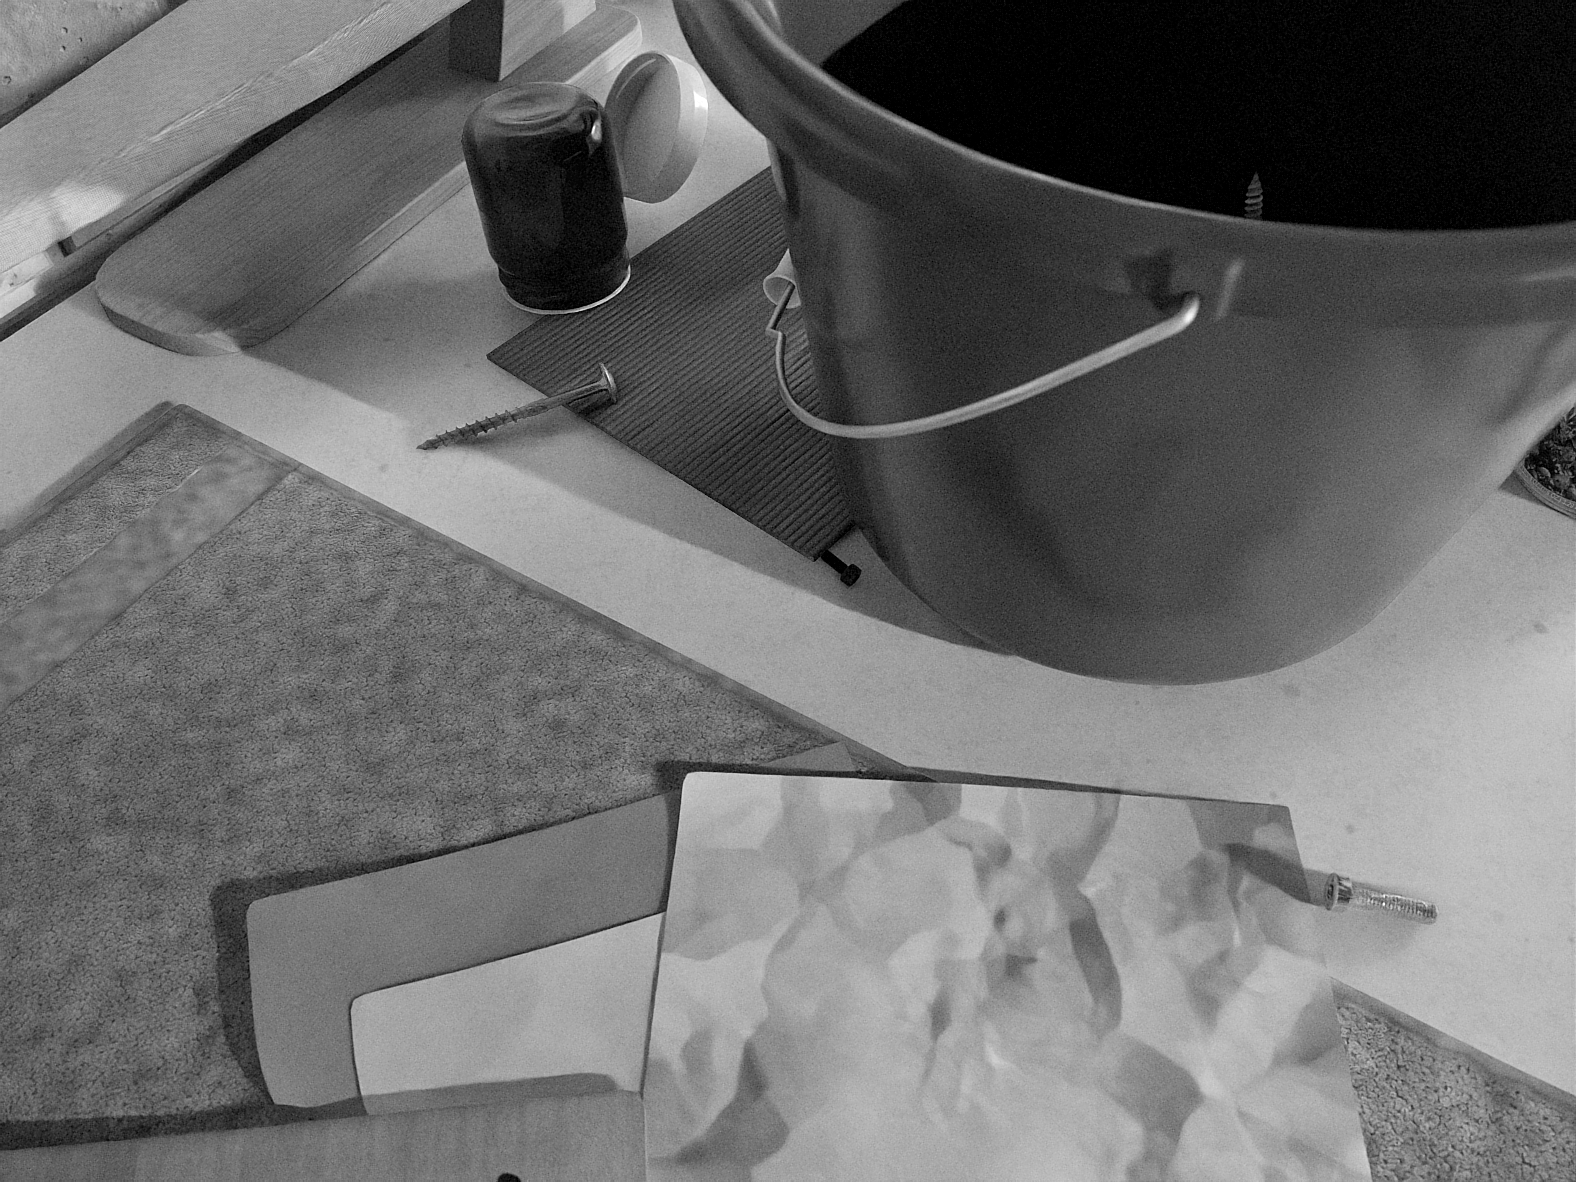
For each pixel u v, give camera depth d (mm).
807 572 545
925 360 382
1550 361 339
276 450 594
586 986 427
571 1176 385
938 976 426
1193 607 430
